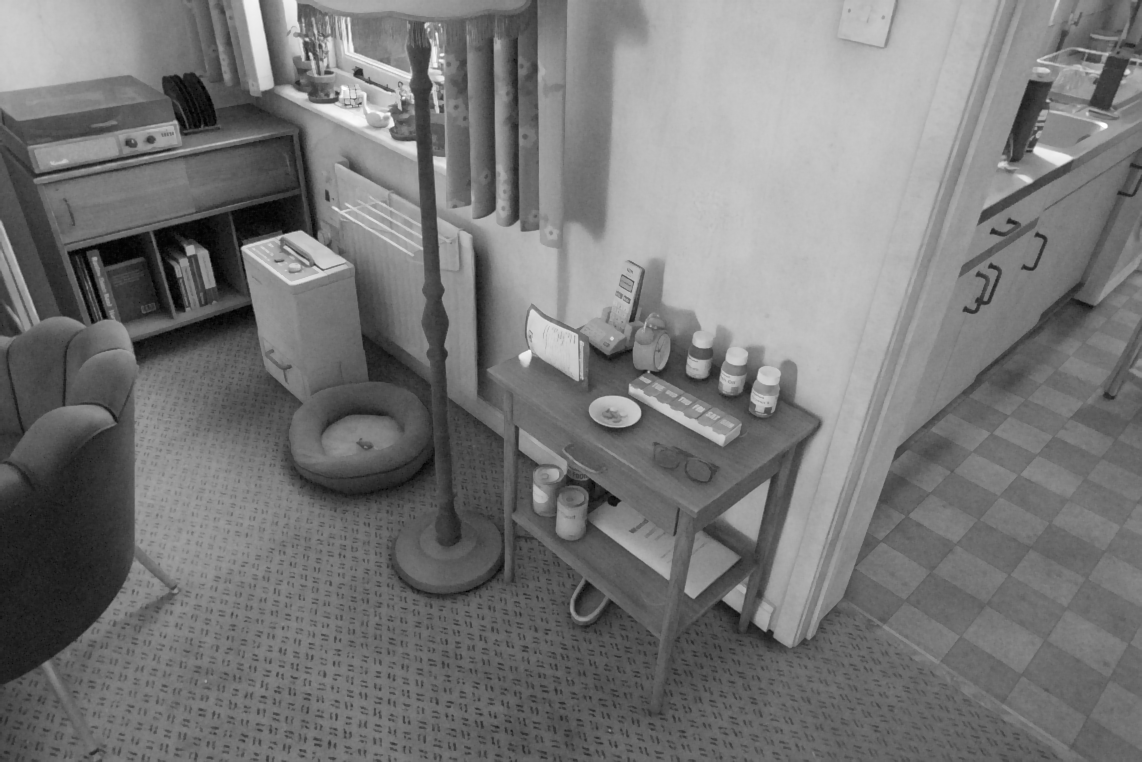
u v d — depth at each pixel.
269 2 2.647
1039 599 2.139
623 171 1.790
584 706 1.812
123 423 1.480
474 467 2.458
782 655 1.953
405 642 1.927
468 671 1.871
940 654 1.977
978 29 1.165
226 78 2.663
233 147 2.656
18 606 1.385
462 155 1.885
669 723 1.789
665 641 1.661
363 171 2.619
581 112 1.815
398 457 2.304
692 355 1.697
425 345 2.571
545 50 1.568
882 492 2.458
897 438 1.786
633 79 1.672
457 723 1.763
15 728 1.701
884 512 2.385
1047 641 2.026
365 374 2.670
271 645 1.901
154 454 2.431
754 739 1.768
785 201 1.520
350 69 2.700
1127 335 3.345
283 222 3.101
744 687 1.874
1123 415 2.864
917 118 1.287
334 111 2.521
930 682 1.912
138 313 2.774
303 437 2.385
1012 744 1.790
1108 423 2.819
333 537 2.193
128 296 2.724
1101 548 2.308
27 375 1.699
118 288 2.689
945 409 2.837
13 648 1.436
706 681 1.882
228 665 1.851
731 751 1.742
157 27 2.664
